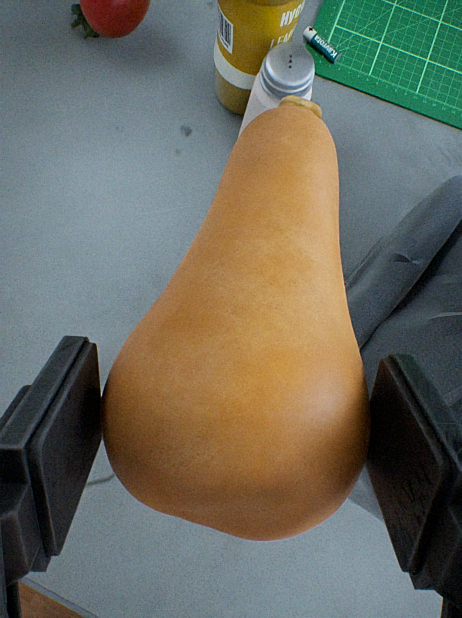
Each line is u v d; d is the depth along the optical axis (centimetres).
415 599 37.2
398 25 47.5
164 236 41.7
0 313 39.4
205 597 36.2
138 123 43.7
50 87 43.9
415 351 27.2
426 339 27.1
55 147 42.7
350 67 46.1
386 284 30.3
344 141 44.8
